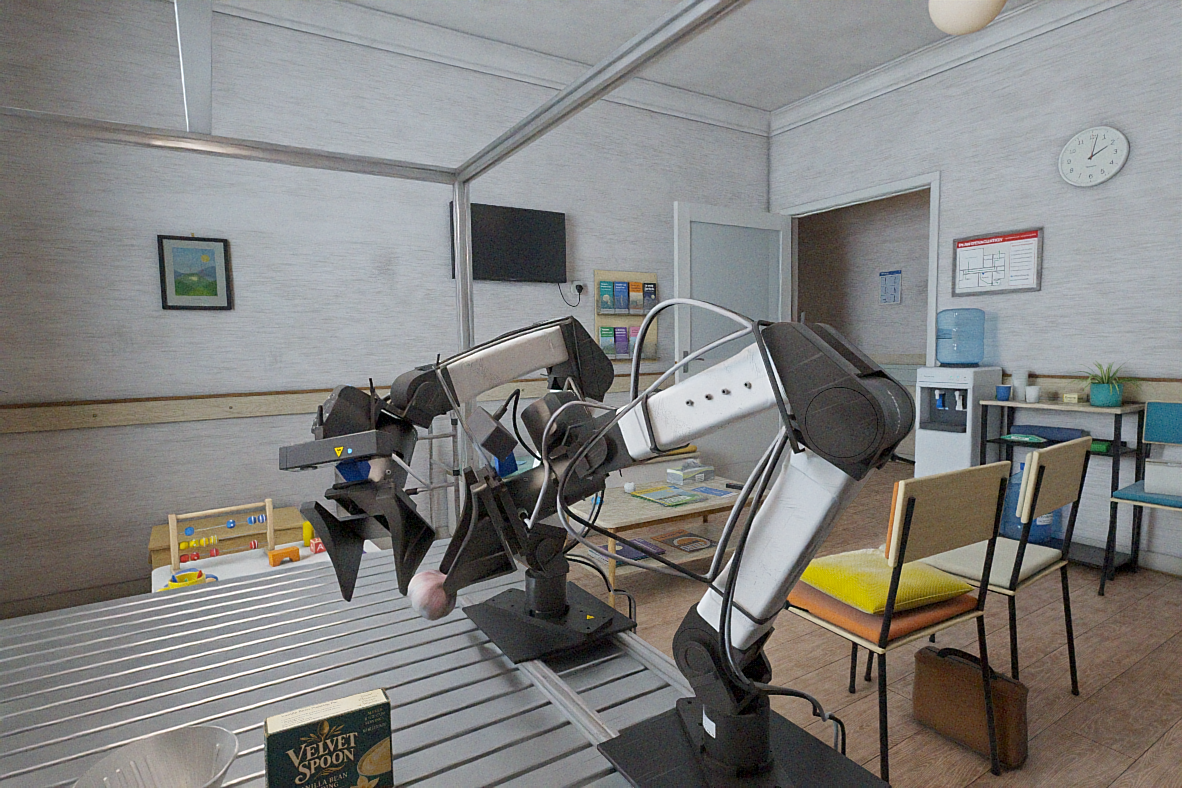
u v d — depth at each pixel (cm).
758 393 52.7
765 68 390.7
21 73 255.6
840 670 213.5
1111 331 306.9
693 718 65.5
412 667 84.1
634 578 300.3
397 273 339.7
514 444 61.8
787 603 57.8
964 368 334.1
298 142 310.6
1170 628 239.6
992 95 346.5
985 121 350.3
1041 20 322.3
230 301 297.3
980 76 351.1
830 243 615.7
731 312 52.4
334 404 72.5
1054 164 323.3
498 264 361.9
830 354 47.7
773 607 54.9
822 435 47.6
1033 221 332.9
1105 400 290.4
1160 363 291.9
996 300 350.6
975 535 151.3
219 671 83.9
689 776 58.2
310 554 201.4
